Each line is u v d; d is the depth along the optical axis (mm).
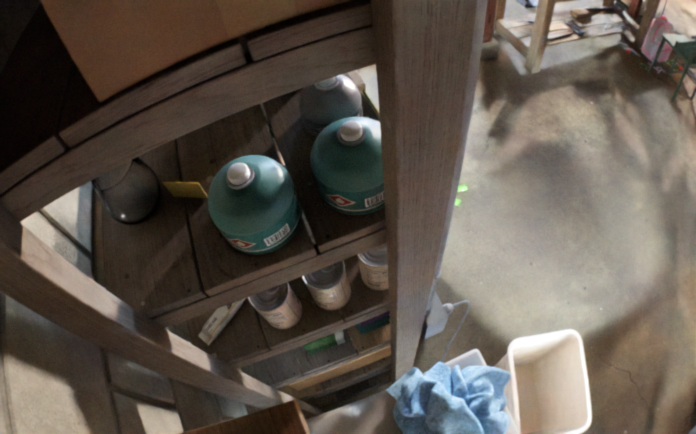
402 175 376
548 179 2225
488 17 2515
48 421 279
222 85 268
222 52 249
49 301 312
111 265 521
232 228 458
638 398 1531
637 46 2865
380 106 339
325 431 925
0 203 240
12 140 242
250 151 596
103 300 382
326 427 930
